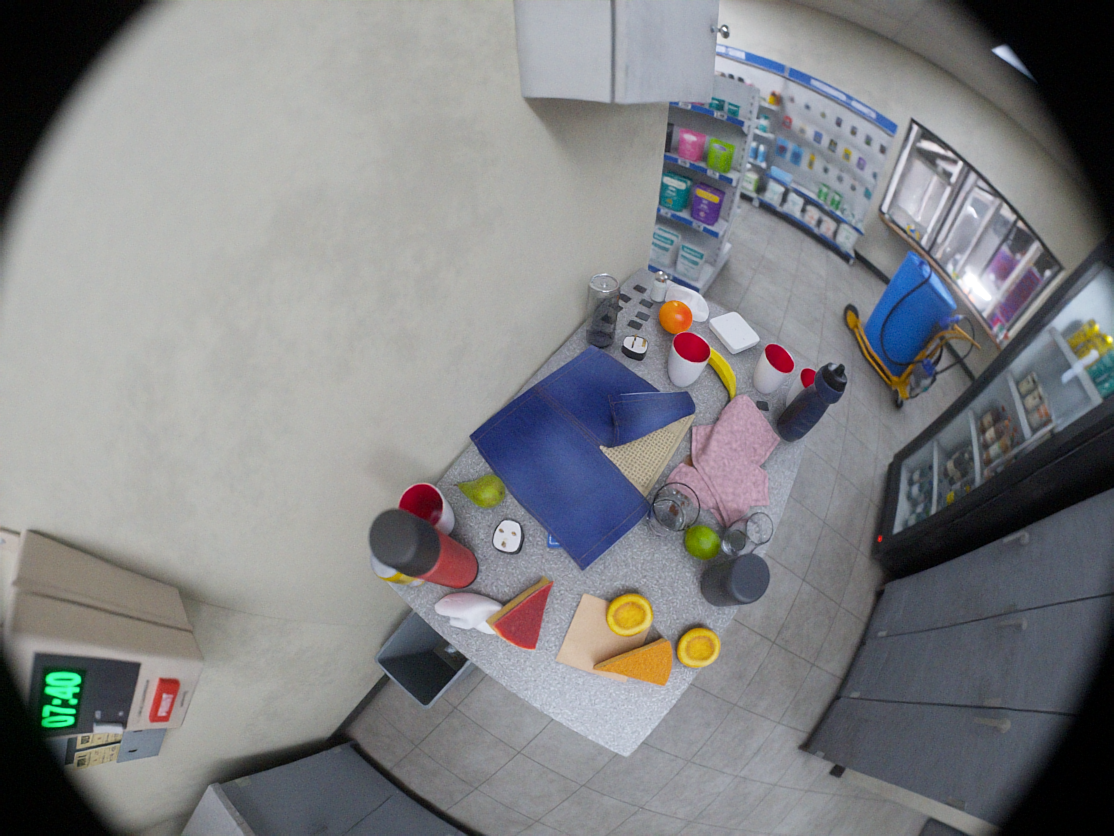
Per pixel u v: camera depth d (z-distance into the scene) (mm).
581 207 567
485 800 794
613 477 650
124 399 102
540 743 952
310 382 329
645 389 733
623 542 601
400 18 99
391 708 999
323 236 244
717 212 1426
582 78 235
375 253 312
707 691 1009
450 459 694
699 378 751
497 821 728
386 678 1023
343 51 98
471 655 517
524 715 1014
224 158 94
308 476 387
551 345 796
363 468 483
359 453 461
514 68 244
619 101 246
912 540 852
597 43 179
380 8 75
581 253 668
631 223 764
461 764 890
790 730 827
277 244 204
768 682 980
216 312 179
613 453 675
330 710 730
